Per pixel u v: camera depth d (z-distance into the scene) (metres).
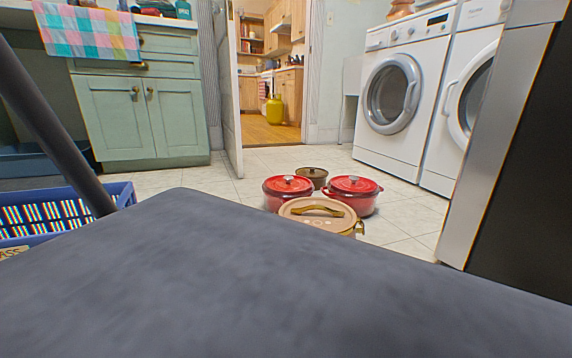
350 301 0.106
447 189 1.290
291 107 3.791
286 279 0.118
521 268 0.610
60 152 0.171
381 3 2.369
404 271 0.124
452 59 1.182
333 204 0.947
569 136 0.500
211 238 0.151
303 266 0.127
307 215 0.856
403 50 1.444
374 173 1.729
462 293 0.111
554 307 0.108
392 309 0.102
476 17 1.059
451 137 1.232
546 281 0.576
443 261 0.768
